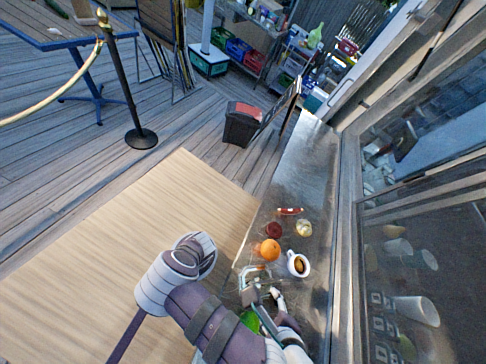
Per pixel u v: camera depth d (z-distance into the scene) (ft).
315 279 1.852
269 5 9.319
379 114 3.102
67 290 1.415
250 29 10.212
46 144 4.162
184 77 6.628
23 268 1.386
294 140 2.985
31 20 2.997
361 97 4.148
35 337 1.238
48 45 2.861
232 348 0.448
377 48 3.641
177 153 2.530
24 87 4.688
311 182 2.559
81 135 4.599
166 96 6.652
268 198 2.080
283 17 7.280
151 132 5.402
